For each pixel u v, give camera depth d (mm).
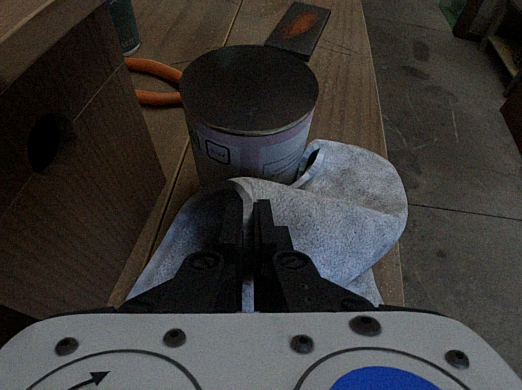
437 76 1817
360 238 176
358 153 252
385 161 251
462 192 1330
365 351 50
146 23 409
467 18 1996
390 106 1621
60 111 127
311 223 156
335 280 180
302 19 406
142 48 374
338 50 390
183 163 276
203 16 424
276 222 146
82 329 54
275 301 92
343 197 238
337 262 174
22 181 115
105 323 56
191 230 191
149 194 236
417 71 1828
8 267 115
